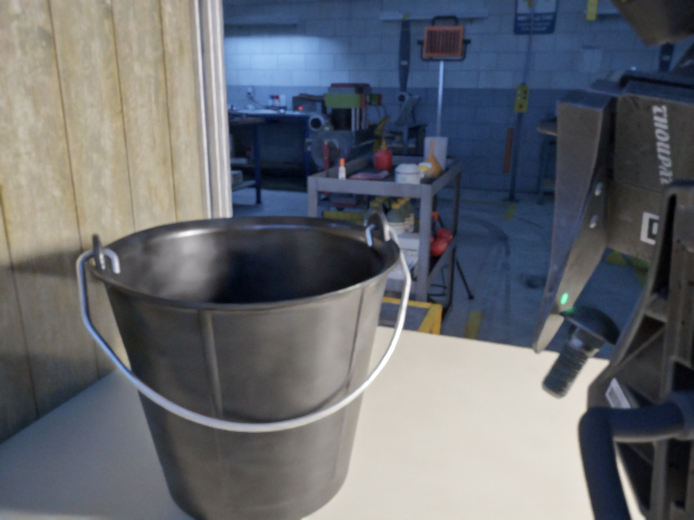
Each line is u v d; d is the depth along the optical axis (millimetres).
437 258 2495
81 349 802
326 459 564
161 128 916
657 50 6028
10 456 670
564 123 252
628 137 252
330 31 7130
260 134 7845
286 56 7411
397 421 749
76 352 793
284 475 539
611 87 253
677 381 153
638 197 272
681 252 147
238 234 716
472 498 610
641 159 255
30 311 712
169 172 948
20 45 659
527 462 670
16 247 683
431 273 2157
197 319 456
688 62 277
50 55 699
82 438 705
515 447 698
